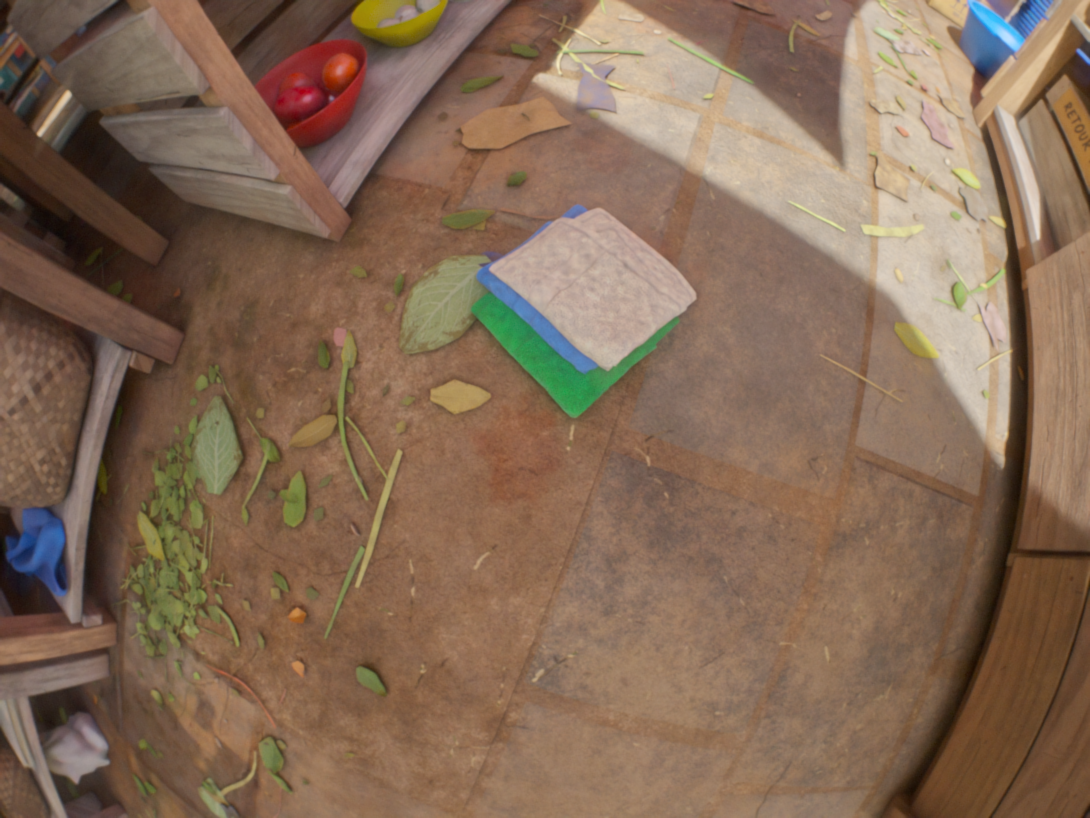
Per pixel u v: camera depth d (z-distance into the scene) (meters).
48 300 0.227
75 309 0.270
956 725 0.296
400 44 0.524
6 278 0.161
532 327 0.441
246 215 0.463
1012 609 0.313
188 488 0.414
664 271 0.466
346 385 0.449
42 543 0.259
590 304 0.423
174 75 0.190
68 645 0.242
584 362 0.421
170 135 0.285
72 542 0.293
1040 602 0.273
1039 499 0.337
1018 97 0.461
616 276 0.435
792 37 0.609
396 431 0.436
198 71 0.198
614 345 0.398
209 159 0.324
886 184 0.526
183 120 0.254
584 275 0.433
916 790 0.290
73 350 0.304
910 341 0.468
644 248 0.475
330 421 0.436
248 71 0.477
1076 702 0.148
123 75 0.182
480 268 0.479
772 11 0.629
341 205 0.470
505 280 0.426
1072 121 0.332
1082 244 0.314
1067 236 0.390
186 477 0.419
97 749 0.244
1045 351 0.384
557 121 0.534
